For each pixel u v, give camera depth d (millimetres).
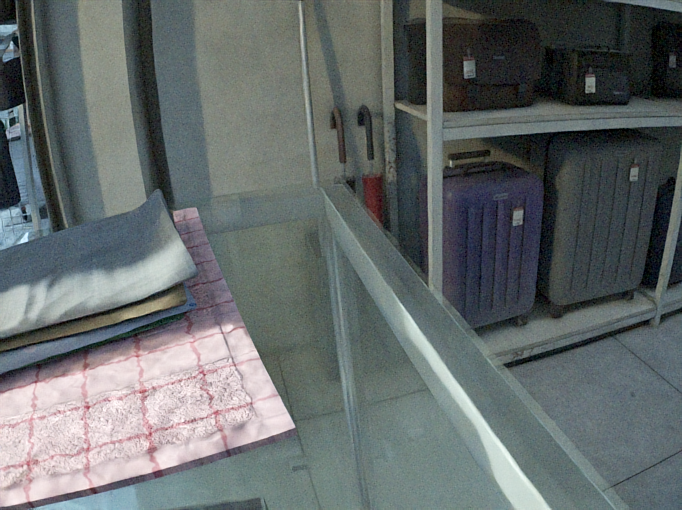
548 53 1671
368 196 1573
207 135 1437
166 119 1368
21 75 1031
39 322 201
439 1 1132
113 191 1252
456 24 1285
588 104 1539
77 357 210
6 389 181
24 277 248
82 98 1118
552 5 1673
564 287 1767
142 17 1338
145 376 202
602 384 1653
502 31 1339
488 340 1734
